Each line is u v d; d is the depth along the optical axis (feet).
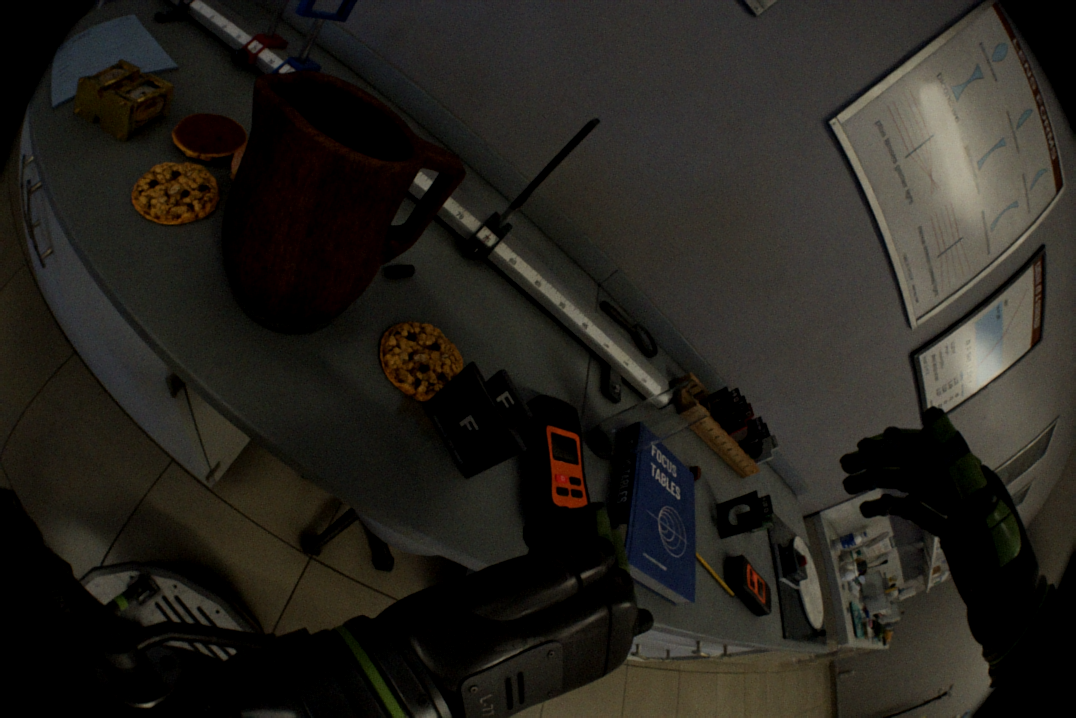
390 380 0.978
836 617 2.861
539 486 1.058
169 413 1.069
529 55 1.729
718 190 2.017
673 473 1.618
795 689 5.945
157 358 0.748
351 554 2.662
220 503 2.095
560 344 1.726
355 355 0.937
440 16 1.621
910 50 1.056
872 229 1.859
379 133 0.720
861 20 1.091
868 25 1.091
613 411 1.731
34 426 0.923
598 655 0.362
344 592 2.417
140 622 0.820
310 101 0.577
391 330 1.051
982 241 1.524
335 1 1.551
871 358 2.465
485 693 0.271
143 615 0.865
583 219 2.331
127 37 0.544
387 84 1.855
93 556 1.010
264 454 2.589
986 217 1.408
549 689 0.320
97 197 0.476
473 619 0.316
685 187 2.056
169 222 0.649
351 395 0.866
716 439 2.328
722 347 2.742
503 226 1.572
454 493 0.922
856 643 2.746
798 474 3.511
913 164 1.482
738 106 1.674
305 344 0.840
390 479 0.819
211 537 1.899
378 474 0.805
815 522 4.000
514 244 1.652
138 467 1.684
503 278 1.694
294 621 1.988
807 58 1.374
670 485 1.541
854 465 0.564
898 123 1.374
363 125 0.704
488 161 2.106
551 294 1.685
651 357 2.455
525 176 2.216
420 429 0.962
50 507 0.821
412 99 1.907
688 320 2.655
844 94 1.423
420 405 1.006
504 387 0.809
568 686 0.340
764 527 2.034
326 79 0.561
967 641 4.002
